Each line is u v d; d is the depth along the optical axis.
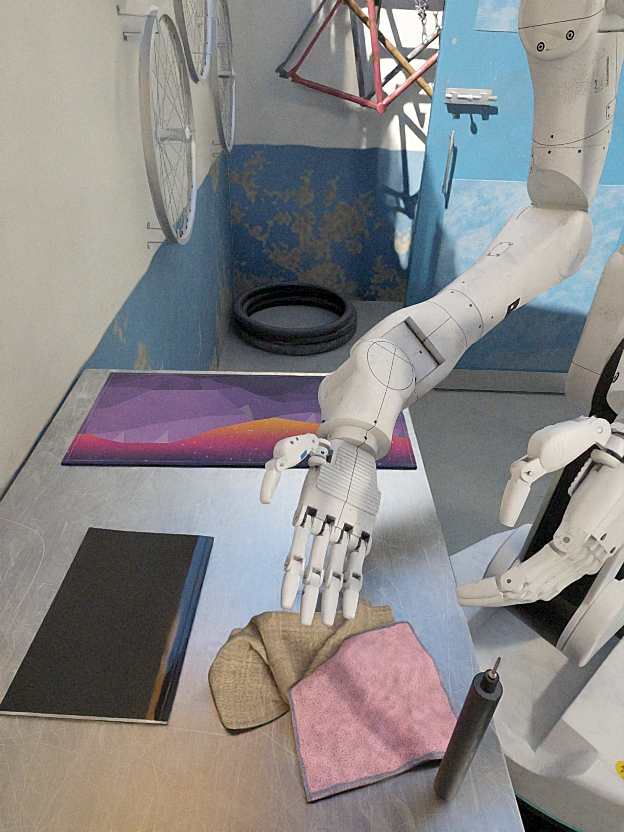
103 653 0.515
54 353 0.852
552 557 0.344
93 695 0.483
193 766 0.446
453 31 1.719
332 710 0.472
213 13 1.957
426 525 0.671
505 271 0.682
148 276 1.376
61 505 0.678
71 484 0.708
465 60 1.764
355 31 2.457
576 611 0.869
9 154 0.711
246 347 2.797
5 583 0.582
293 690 0.473
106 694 0.484
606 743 0.928
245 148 2.810
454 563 1.231
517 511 0.337
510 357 2.402
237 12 2.479
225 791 0.432
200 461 0.750
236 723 0.468
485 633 1.177
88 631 0.533
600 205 2.020
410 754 0.450
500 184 1.982
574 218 0.698
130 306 1.232
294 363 2.681
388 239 3.102
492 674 0.336
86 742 0.458
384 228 3.065
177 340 1.717
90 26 0.977
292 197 2.957
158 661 0.511
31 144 0.769
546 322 2.301
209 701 0.489
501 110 1.845
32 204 0.775
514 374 2.454
